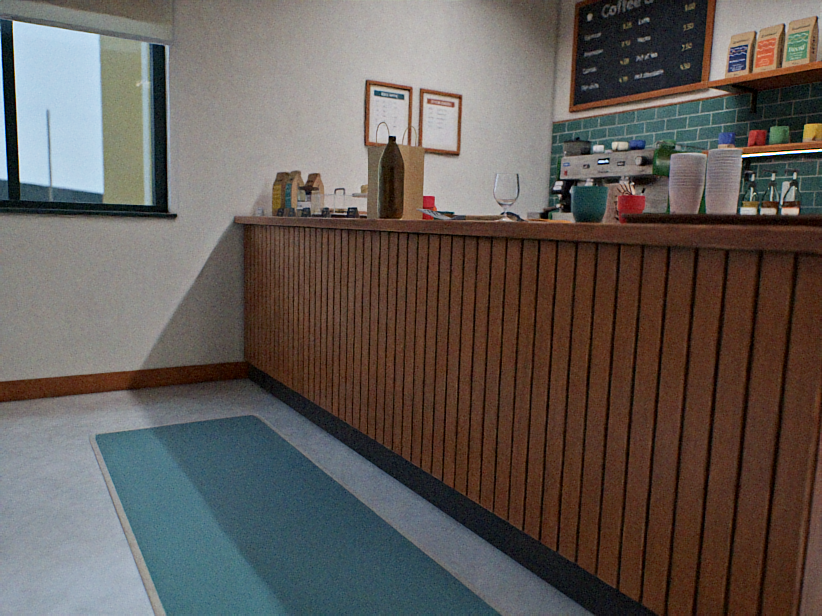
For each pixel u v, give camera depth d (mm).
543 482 1651
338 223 2483
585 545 1528
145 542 1823
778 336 1125
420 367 2112
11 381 3142
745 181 3498
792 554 1119
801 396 1096
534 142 4661
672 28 3838
